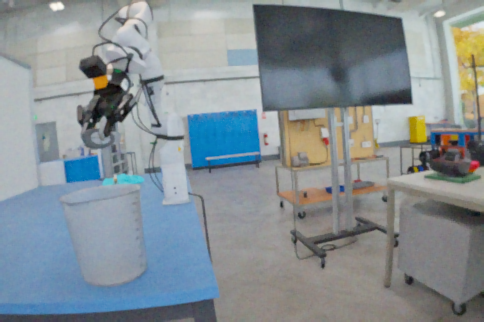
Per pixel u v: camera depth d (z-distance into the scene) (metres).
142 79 0.972
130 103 0.532
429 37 12.072
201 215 4.059
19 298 0.387
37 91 8.653
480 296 1.356
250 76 10.183
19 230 0.791
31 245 0.655
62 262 0.553
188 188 1.378
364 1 11.142
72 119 9.066
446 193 1.222
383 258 2.161
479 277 1.217
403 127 11.962
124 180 1.684
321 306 1.658
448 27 11.773
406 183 1.512
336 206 2.457
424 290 1.597
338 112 3.773
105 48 9.128
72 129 9.092
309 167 3.450
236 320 1.610
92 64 0.479
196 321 0.455
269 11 2.043
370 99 2.279
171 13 9.527
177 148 1.059
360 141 3.879
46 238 0.715
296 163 3.474
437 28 12.125
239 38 10.091
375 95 2.288
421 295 1.552
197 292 0.442
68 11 8.681
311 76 2.150
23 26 8.316
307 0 10.579
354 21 2.203
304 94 2.148
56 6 7.638
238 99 10.286
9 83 1.533
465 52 20.303
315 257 2.381
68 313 0.403
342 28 2.182
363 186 3.837
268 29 2.052
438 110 12.421
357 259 2.226
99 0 8.902
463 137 4.830
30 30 8.403
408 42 11.741
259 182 6.281
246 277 2.159
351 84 2.230
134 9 0.875
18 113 1.659
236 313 1.685
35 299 0.391
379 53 2.274
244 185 6.090
